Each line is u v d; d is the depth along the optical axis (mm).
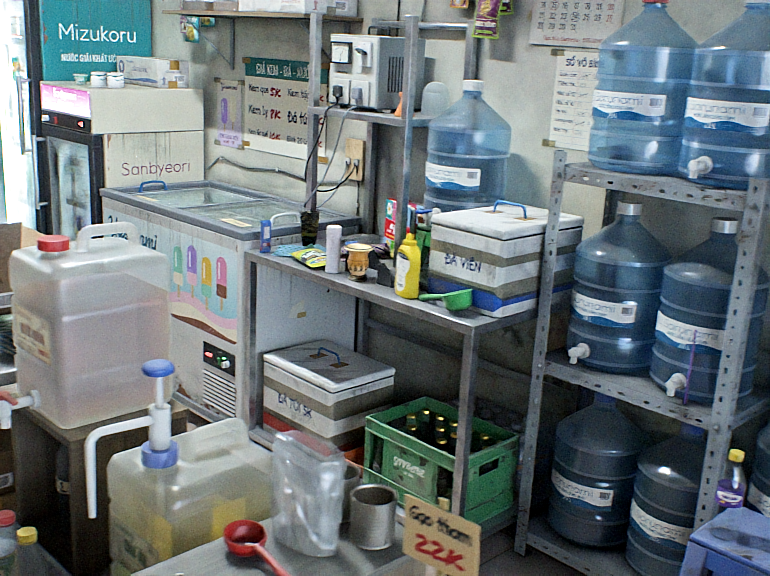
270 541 1474
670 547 2487
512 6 2897
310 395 3114
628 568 2630
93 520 1877
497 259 2497
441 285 2664
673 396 2413
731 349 2227
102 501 1882
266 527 1515
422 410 3039
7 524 1697
